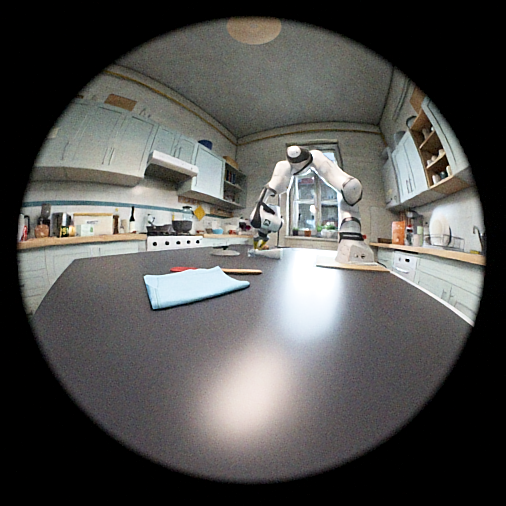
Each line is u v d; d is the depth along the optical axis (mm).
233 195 2736
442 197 357
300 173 704
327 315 165
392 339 80
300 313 178
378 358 66
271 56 500
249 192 2581
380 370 52
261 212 699
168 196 1504
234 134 2441
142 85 496
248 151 2507
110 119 378
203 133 1754
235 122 2024
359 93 691
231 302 212
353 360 77
